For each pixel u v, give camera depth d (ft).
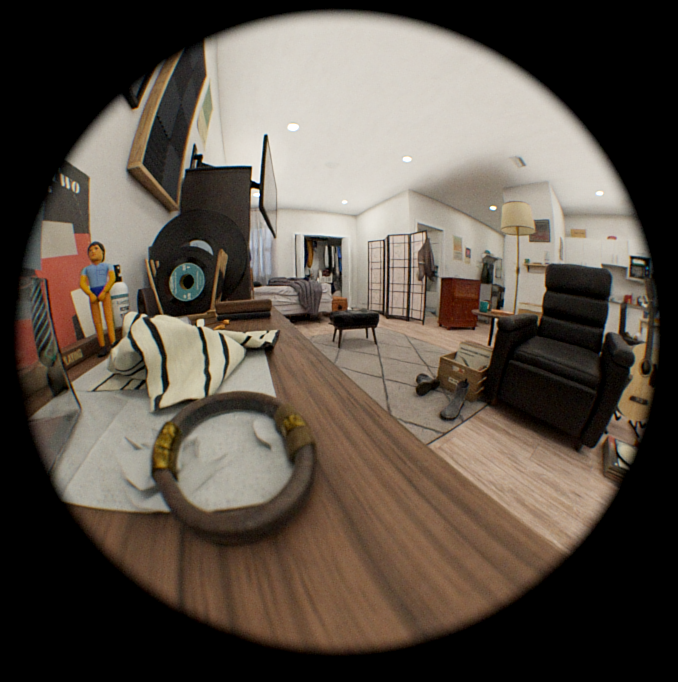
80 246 0.482
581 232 6.410
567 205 6.335
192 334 0.387
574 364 1.965
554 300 3.377
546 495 1.319
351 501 0.166
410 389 4.677
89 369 0.381
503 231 5.047
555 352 2.459
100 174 0.628
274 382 0.424
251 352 0.601
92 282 0.441
